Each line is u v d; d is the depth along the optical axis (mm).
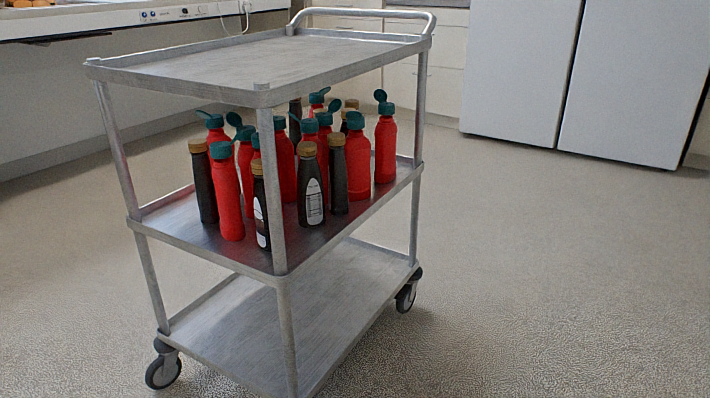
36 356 1371
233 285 1398
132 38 2865
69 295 1625
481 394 1230
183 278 1705
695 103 2258
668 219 2050
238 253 944
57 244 1927
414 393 1236
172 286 1663
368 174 1131
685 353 1350
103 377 1297
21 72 2422
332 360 1128
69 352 1383
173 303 1579
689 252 1816
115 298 1607
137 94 3003
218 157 909
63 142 2698
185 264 1786
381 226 2026
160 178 2517
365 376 1289
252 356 1143
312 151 952
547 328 1449
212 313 1286
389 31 3147
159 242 1931
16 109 2461
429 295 1600
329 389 1251
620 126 2482
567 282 1656
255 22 3485
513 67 2679
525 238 1923
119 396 1239
